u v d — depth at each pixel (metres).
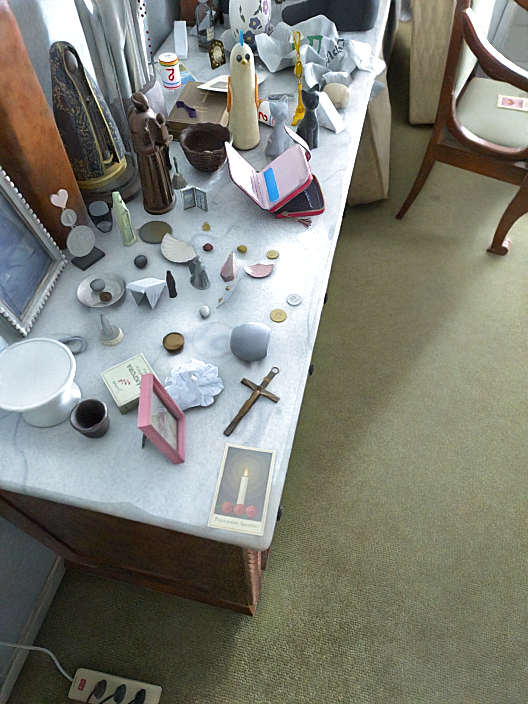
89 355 0.696
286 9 1.316
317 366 1.657
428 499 1.401
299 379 0.676
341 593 1.261
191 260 0.791
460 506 1.391
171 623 1.220
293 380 0.675
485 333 1.743
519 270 1.920
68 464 0.603
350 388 1.608
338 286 1.867
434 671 1.171
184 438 0.619
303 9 1.289
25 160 0.681
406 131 2.463
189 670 1.166
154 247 0.823
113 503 0.577
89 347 0.704
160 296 0.761
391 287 1.866
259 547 0.554
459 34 1.505
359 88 1.120
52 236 0.791
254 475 0.596
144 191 0.843
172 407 0.605
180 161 0.960
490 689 1.154
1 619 1.059
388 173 2.063
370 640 1.204
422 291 1.855
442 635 1.212
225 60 1.175
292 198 0.836
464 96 1.900
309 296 0.764
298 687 1.150
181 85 1.119
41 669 1.168
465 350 1.700
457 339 1.727
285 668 1.170
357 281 1.882
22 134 0.662
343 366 1.658
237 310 0.746
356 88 1.120
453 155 1.776
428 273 1.909
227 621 1.223
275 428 0.633
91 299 0.751
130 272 0.789
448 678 1.164
